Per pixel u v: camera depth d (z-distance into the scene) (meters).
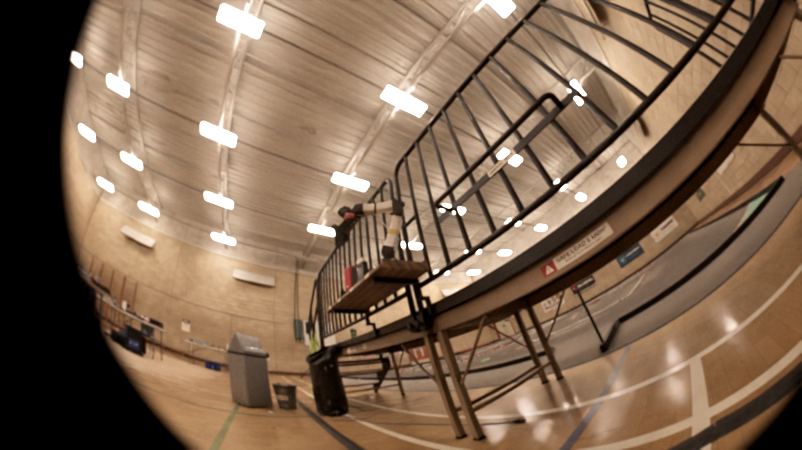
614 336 1.547
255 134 6.199
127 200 3.497
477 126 1.238
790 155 1.190
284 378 4.207
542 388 1.110
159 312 2.780
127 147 3.055
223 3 3.251
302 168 7.906
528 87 8.667
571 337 2.785
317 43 5.315
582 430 0.411
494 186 12.625
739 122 0.898
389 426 0.901
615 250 1.317
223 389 0.967
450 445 0.572
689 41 0.547
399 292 14.500
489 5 6.142
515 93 8.690
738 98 0.430
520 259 0.846
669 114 5.377
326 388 1.270
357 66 6.193
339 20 5.111
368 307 1.371
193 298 4.864
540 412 0.725
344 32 5.425
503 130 9.856
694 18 2.012
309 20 4.774
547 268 0.784
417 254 15.793
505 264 0.884
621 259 12.173
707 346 0.420
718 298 0.706
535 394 1.038
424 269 1.082
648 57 0.670
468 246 1.011
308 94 6.043
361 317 1.489
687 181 1.128
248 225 8.816
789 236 0.409
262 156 6.845
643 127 8.966
